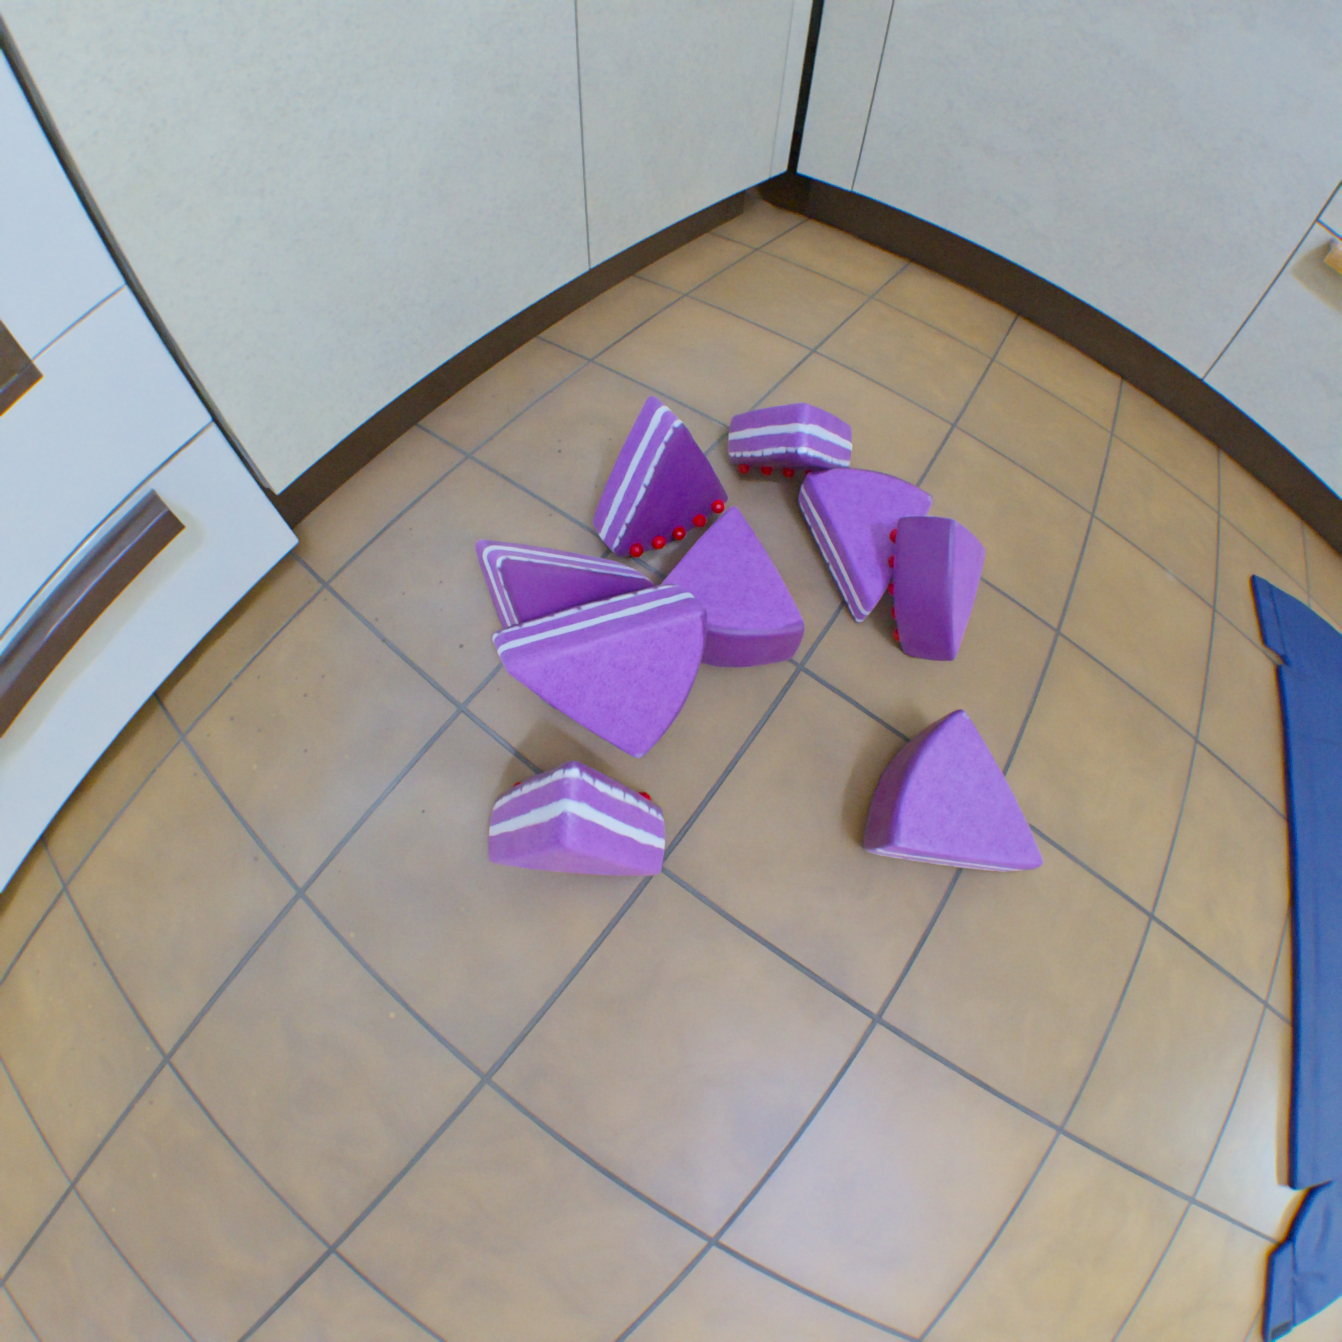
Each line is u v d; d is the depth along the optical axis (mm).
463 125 353
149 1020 338
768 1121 336
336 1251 275
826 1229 296
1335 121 235
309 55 229
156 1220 260
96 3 117
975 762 392
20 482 238
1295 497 605
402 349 461
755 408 627
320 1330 239
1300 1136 258
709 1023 368
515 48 330
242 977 364
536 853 317
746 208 879
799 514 560
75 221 186
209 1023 345
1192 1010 344
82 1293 206
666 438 430
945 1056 350
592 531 546
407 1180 308
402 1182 307
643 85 451
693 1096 344
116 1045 324
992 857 367
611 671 375
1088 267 592
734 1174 318
